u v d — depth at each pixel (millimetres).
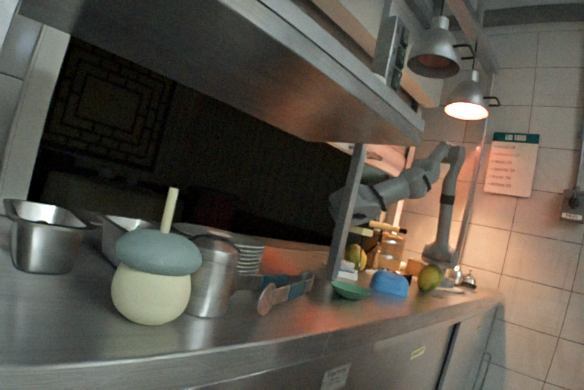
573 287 1233
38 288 335
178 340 314
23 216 464
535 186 1409
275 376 392
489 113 1601
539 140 1423
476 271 1524
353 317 541
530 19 1474
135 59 580
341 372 500
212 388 327
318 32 448
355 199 839
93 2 389
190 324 360
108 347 264
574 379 1145
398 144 744
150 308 311
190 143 4912
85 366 232
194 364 302
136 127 4314
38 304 299
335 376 489
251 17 372
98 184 2628
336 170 3048
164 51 516
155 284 314
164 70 610
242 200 3869
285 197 3418
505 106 1551
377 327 551
